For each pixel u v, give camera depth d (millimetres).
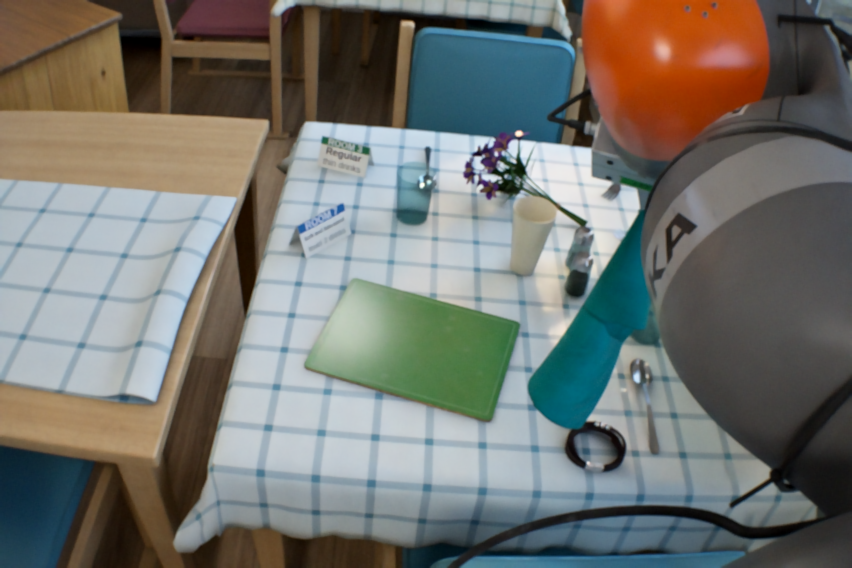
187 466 1836
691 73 399
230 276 2356
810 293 260
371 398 1108
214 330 2183
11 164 1476
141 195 1416
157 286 1202
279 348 1164
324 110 3143
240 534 1713
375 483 1012
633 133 457
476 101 1785
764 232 277
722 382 289
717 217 296
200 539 1069
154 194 1422
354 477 1010
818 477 277
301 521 1064
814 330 257
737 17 401
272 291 1254
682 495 1026
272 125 3026
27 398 1046
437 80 1763
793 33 413
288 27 2855
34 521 1183
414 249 1363
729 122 323
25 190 1403
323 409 1085
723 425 309
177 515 1238
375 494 1020
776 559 186
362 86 3323
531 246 1278
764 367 272
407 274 1313
